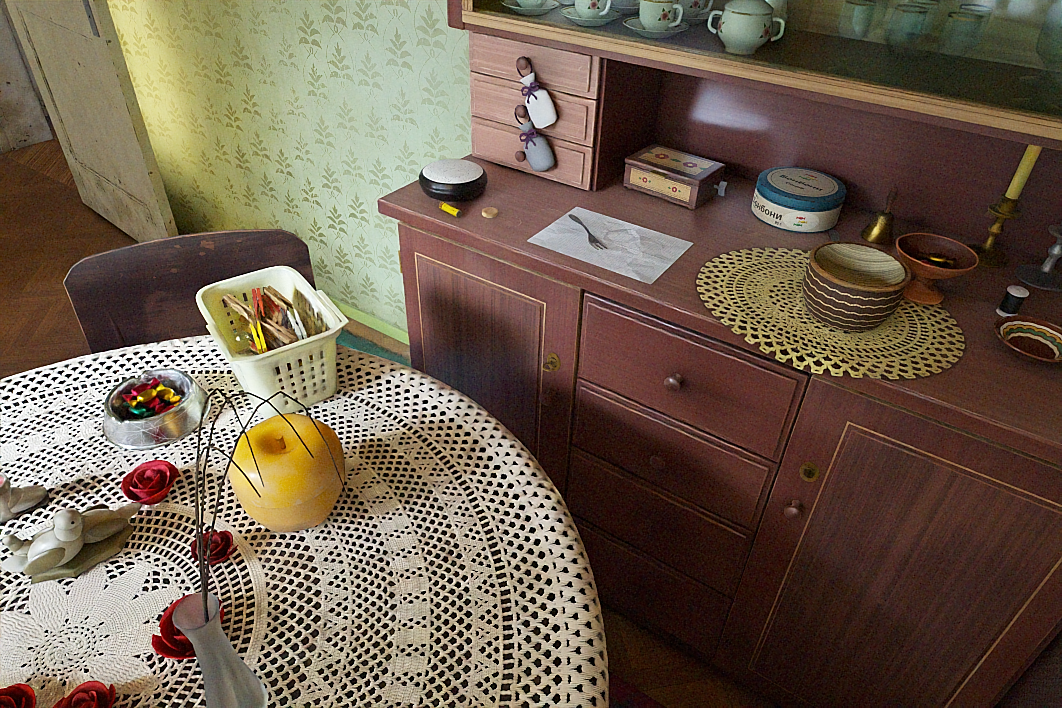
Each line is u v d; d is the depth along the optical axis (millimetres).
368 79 1967
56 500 918
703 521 1285
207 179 2697
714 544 1299
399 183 2105
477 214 1285
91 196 3115
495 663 759
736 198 1374
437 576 844
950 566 1032
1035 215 1196
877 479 1029
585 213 1300
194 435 1020
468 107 1818
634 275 1128
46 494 921
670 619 1489
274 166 2415
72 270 1252
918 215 1300
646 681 1527
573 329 1230
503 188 1379
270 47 2129
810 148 1349
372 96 1991
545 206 1320
